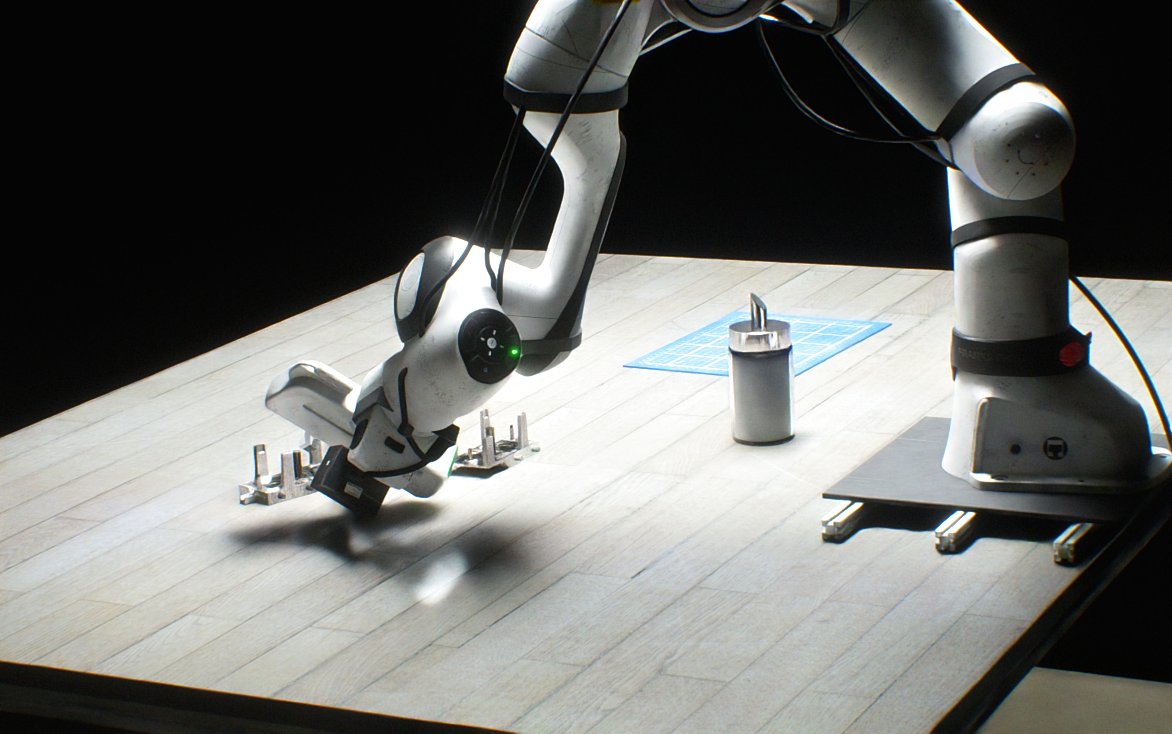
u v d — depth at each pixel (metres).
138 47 3.990
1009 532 2.566
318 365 2.647
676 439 2.948
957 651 2.263
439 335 2.544
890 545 2.548
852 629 2.330
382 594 2.491
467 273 2.585
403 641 2.363
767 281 3.697
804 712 2.149
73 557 2.654
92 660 2.360
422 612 2.436
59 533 2.735
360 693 2.245
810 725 2.122
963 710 2.166
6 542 2.715
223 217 4.208
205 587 2.540
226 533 2.703
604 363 3.298
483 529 2.668
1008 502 2.570
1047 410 2.600
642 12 2.555
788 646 2.298
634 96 4.845
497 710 2.190
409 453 2.622
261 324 4.319
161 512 2.787
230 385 3.295
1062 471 2.610
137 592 2.537
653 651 2.304
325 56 4.435
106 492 2.870
